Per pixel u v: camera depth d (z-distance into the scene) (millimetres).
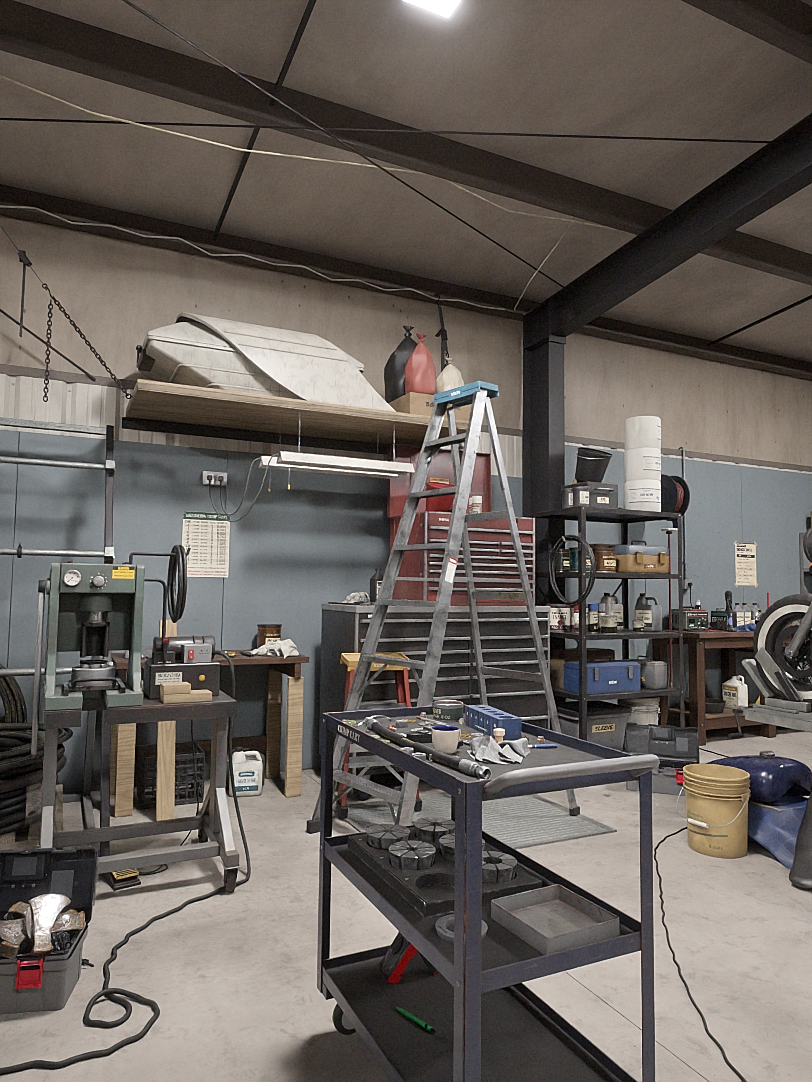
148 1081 1804
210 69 3494
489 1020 1799
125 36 3330
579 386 6234
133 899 2842
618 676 4941
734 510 6814
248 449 4843
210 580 4680
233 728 4688
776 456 7300
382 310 5451
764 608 6913
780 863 3307
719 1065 1893
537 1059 1652
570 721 4940
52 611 2902
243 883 3008
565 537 4827
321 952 1996
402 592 4681
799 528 7199
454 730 1674
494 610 4582
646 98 3742
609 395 6377
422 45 3387
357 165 4206
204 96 3474
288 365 4259
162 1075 1827
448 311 5704
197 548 4652
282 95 3647
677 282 5709
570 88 3654
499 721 1854
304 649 4925
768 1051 1953
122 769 3858
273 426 4691
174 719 2969
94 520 4402
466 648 4488
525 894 1672
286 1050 1931
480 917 1346
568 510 4952
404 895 1716
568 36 3340
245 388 4222
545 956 1406
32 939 2115
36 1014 2078
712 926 2677
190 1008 2117
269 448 4910
